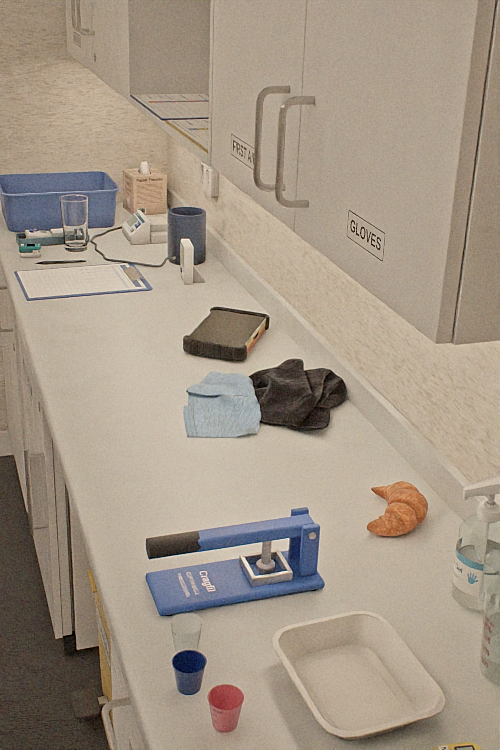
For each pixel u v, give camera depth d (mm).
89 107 3141
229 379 1971
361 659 1255
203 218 2671
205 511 1566
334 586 1398
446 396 1616
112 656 1483
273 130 1342
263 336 2250
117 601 1350
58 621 2507
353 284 1930
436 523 1558
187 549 1322
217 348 2101
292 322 2225
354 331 1948
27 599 2781
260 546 1482
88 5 2602
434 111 920
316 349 2099
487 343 1479
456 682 1226
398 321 1757
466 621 1337
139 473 1667
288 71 1267
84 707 2320
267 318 2258
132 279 2558
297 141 1261
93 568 1438
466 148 886
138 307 2393
